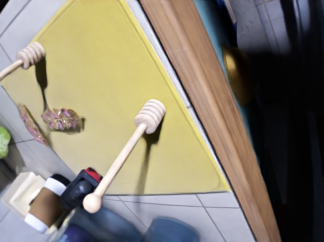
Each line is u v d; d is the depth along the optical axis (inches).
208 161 9.40
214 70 8.07
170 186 11.66
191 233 14.52
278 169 30.87
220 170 9.53
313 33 29.32
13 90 12.00
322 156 45.69
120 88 8.72
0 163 21.99
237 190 9.85
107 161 12.50
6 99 13.12
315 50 30.63
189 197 11.74
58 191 15.80
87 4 6.95
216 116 7.84
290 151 36.79
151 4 6.22
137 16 6.67
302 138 47.46
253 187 10.04
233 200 10.52
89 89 9.42
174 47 6.81
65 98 10.45
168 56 7.12
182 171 10.48
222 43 12.01
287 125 36.73
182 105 8.10
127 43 7.35
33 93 11.31
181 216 13.44
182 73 7.28
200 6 10.35
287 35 36.30
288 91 42.45
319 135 43.04
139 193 13.43
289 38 36.46
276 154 33.16
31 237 23.07
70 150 13.47
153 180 11.91
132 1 6.42
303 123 45.21
